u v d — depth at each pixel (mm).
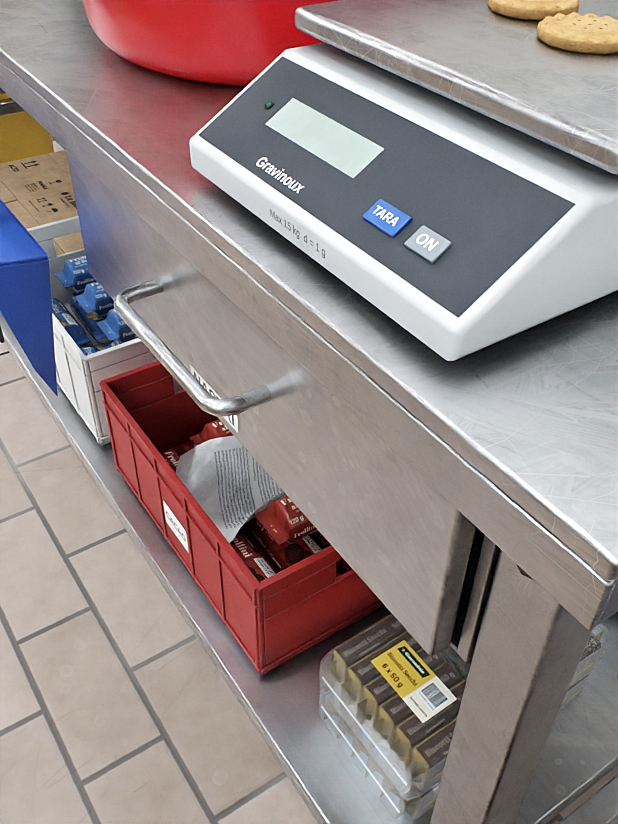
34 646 1232
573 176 358
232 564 862
